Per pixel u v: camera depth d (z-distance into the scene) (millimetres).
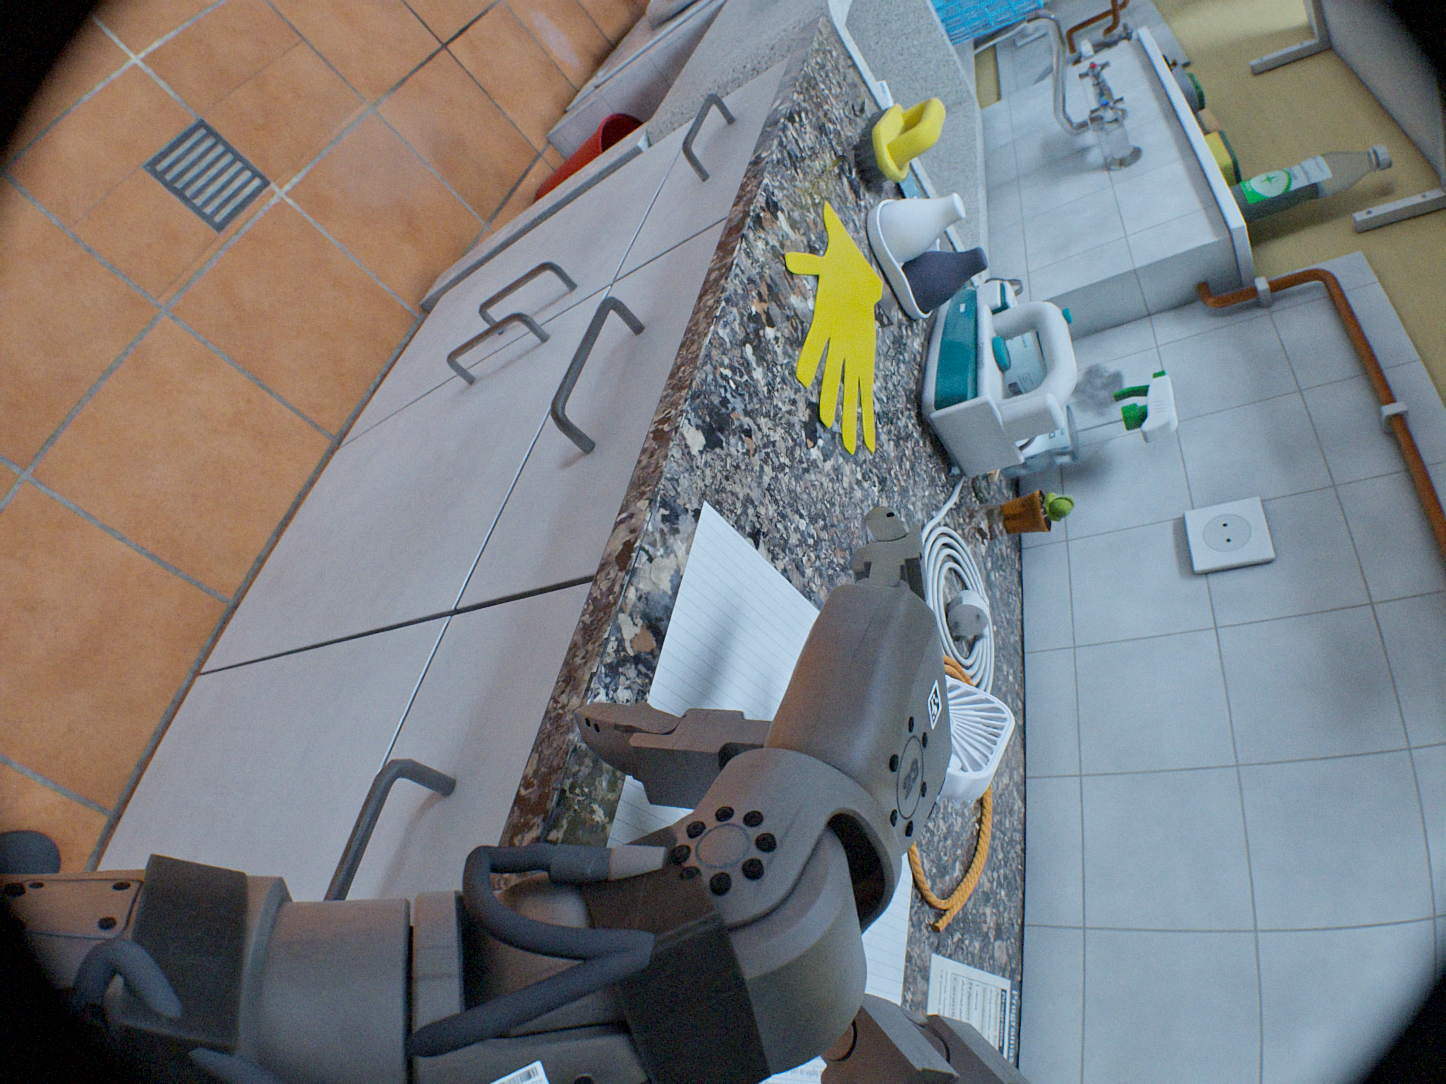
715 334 451
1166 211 988
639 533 362
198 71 1011
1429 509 624
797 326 546
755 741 233
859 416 604
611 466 467
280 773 507
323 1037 122
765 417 479
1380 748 571
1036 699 802
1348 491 712
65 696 757
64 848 715
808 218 606
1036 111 1364
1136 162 1091
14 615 727
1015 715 777
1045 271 1072
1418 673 581
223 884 138
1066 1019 603
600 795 303
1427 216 822
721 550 408
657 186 802
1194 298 979
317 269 1140
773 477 472
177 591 889
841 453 562
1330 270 869
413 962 138
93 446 835
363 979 132
